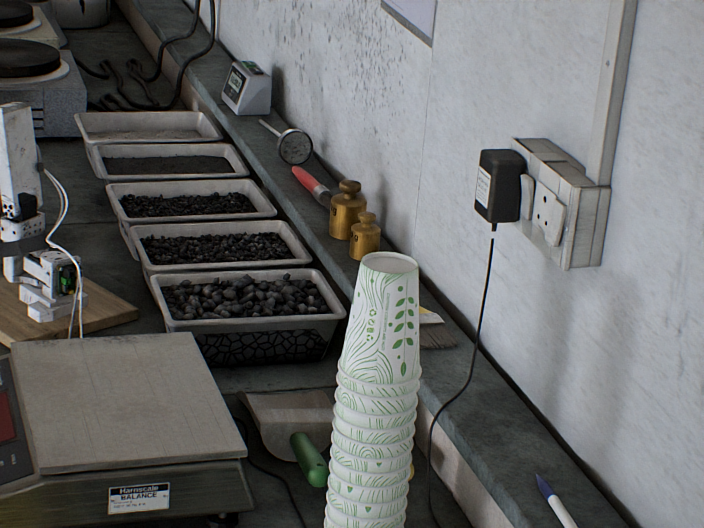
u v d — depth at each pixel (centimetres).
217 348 189.5
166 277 198.5
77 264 194.2
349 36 225.9
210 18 310.6
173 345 173.8
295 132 235.4
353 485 144.5
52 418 155.9
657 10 138.7
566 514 145.0
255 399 183.4
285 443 169.6
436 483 169.2
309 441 167.0
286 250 212.5
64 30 341.2
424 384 170.8
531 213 156.2
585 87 153.1
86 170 256.0
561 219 149.0
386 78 210.8
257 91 258.4
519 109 168.6
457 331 184.4
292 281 201.6
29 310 196.7
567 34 156.4
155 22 315.7
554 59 159.6
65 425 154.7
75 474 148.3
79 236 228.5
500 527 154.7
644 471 144.9
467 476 162.7
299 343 192.4
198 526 157.4
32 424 154.4
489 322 179.5
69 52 287.4
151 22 319.4
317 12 241.0
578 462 158.4
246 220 222.7
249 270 202.1
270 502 162.8
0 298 201.5
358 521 146.1
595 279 152.8
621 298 147.7
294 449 166.8
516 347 172.3
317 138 244.1
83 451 150.2
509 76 170.8
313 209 219.8
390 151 210.6
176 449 152.0
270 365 193.2
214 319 186.9
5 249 199.1
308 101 248.1
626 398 147.7
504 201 157.6
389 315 138.4
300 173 229.5
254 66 262.6
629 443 147.5
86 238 228.0
